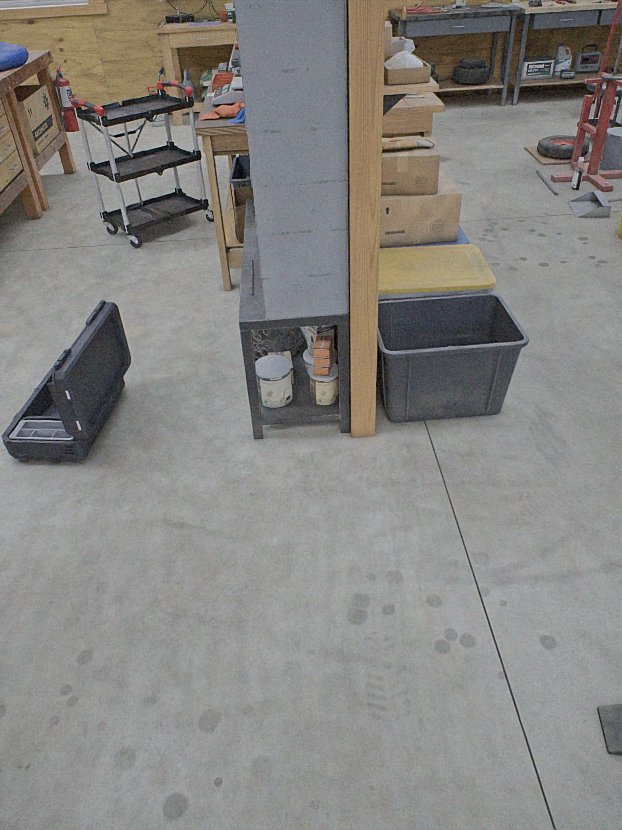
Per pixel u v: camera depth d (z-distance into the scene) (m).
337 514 2.268
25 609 2.012
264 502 2.331
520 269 3.719
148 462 2.535
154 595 2.031
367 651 1.842
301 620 1.933
